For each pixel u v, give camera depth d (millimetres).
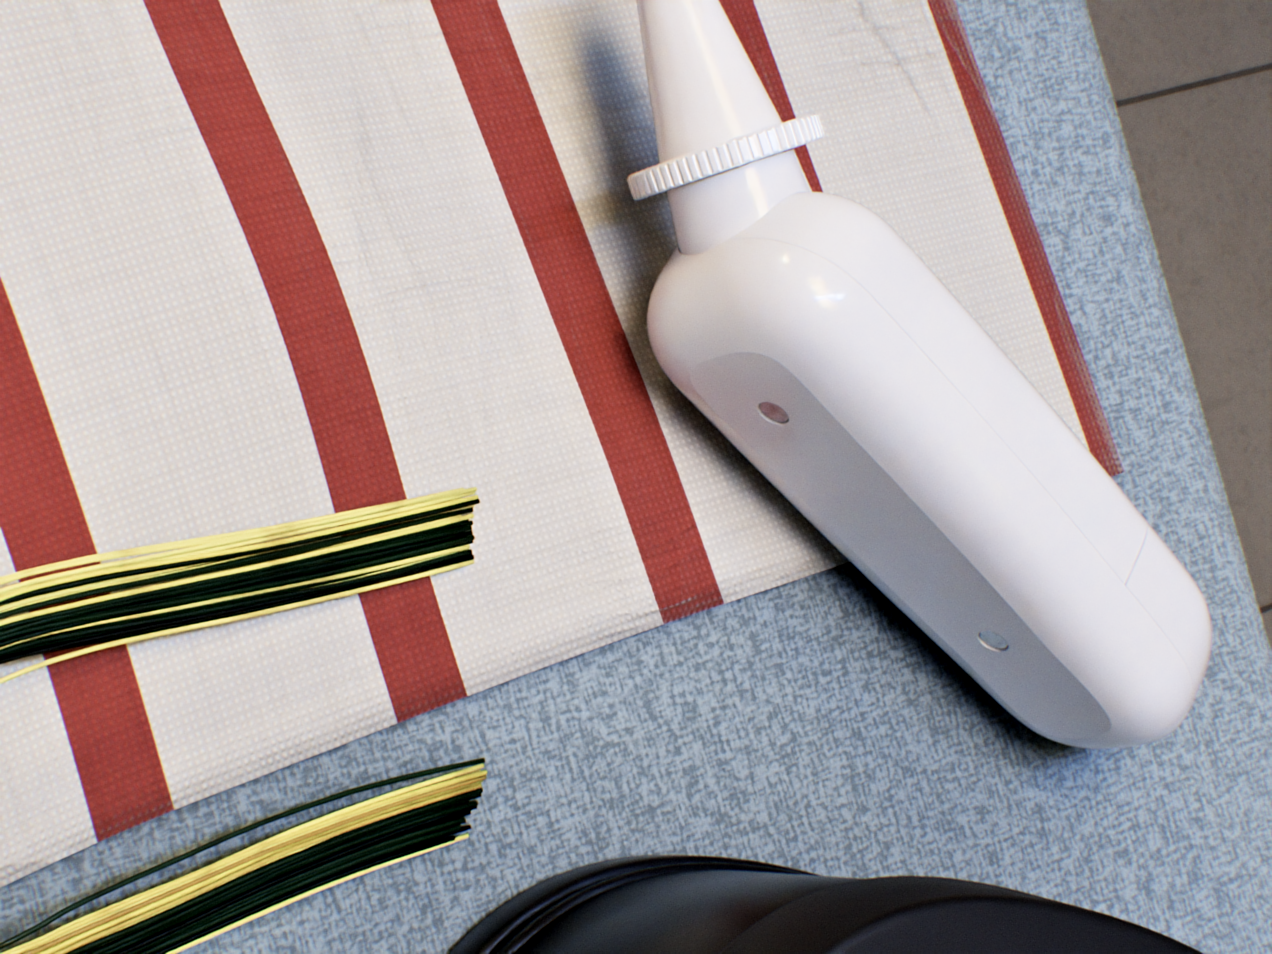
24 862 410
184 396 433
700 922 418
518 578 460
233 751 430
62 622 406
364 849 435
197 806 427
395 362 452
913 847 497
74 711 418
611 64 485
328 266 447
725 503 484
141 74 437
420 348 455
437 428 455
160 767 423
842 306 446
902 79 517
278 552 427
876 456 459
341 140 453
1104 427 532
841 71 510
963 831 503
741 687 482
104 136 433
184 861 425
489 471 460
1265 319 1831
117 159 433
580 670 466
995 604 476
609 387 475
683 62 455
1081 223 538
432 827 443
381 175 457
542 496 465
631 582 472
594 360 474
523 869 455
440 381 457
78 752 417
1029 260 528
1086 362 534
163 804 423
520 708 459
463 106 468
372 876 441
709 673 479
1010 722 512
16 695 413
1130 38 1801
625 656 471
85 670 419
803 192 456
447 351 458
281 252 442
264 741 433
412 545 445
